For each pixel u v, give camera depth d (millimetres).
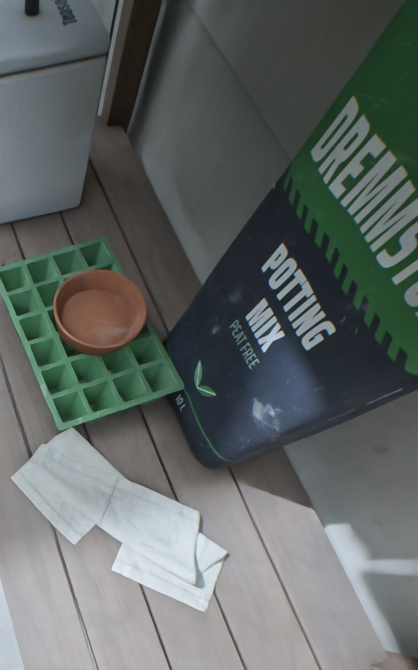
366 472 392
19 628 398
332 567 412
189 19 456
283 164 391
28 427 459
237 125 431
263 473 441
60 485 422
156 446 453
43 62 371
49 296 476
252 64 391
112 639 395
